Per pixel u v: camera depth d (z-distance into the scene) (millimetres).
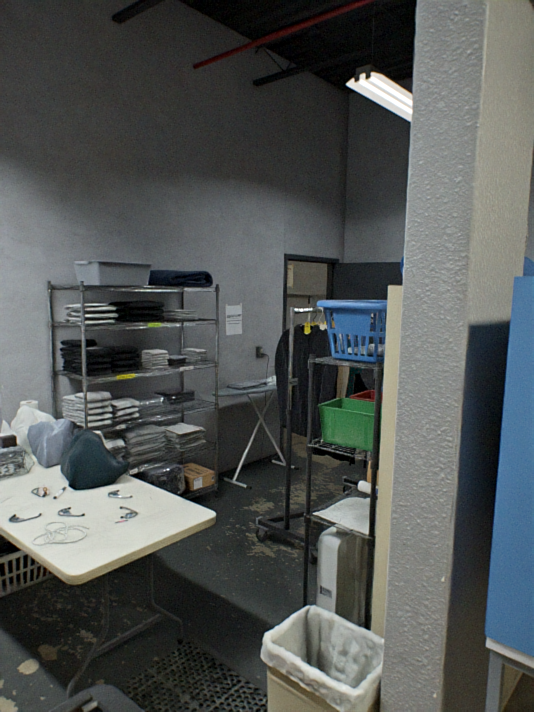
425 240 1397
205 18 4433
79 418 3580
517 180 1540
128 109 3968
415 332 1440
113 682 2401
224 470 5186
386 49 5081
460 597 1535
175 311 4043
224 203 4818
